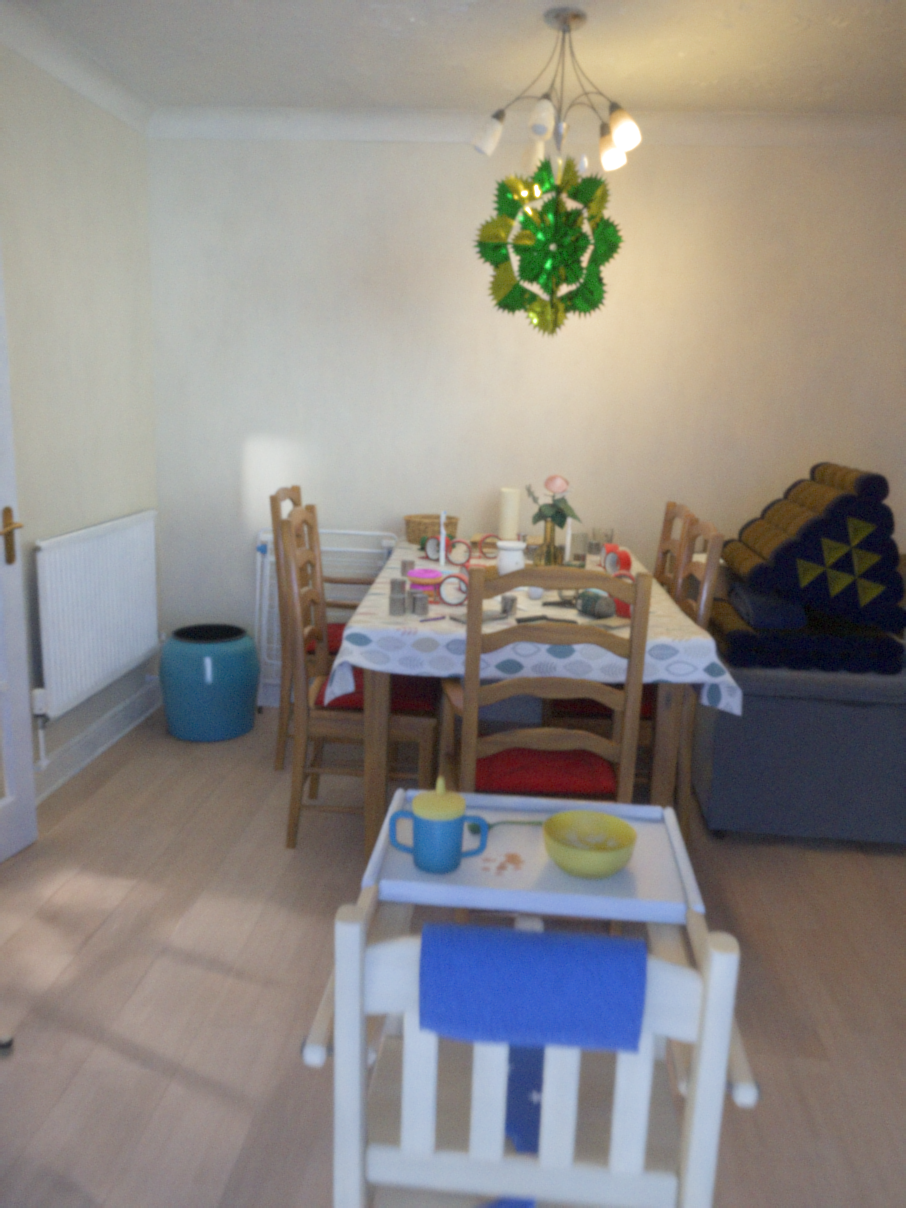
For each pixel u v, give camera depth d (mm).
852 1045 2094
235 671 3698
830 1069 2015
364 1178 935
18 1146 1740
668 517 3499
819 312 3671
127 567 3610
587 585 2042
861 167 3555
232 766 3507
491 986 845
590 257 2692
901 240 3594
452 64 3069
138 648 3746
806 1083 1971
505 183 2692
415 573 2800
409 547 3671
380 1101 1108
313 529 3054
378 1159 922
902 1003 2247
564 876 1254
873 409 3726
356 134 3682
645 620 2068
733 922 2572
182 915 2513
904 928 2572
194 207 3799
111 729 3689
